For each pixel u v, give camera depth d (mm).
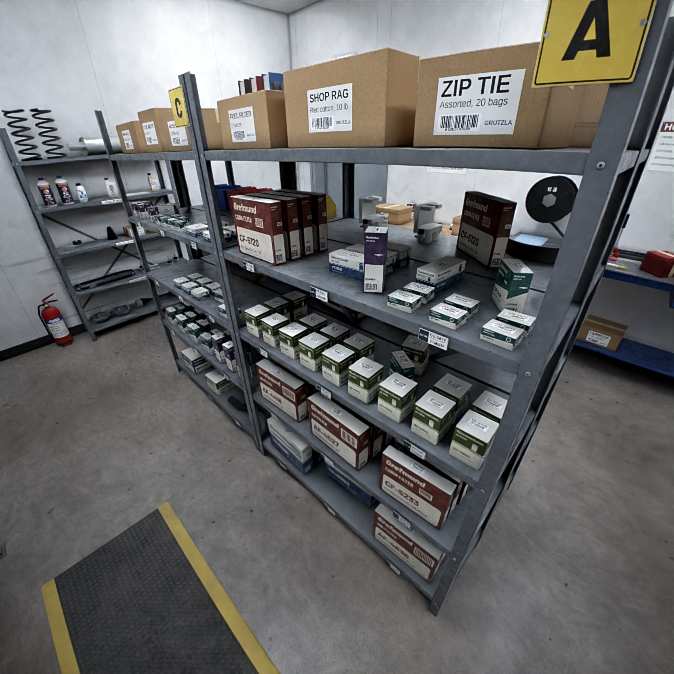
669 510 1565
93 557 1448
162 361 2827
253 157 929
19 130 2301
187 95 1040
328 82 736
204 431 2128
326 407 1300
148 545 1499
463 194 3098
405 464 1062
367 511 1522
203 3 2999
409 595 1320
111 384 2564
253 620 1256
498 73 511
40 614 1254
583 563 1388
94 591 1328
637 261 2140
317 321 1334
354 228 1569
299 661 1145
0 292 2710
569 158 443
